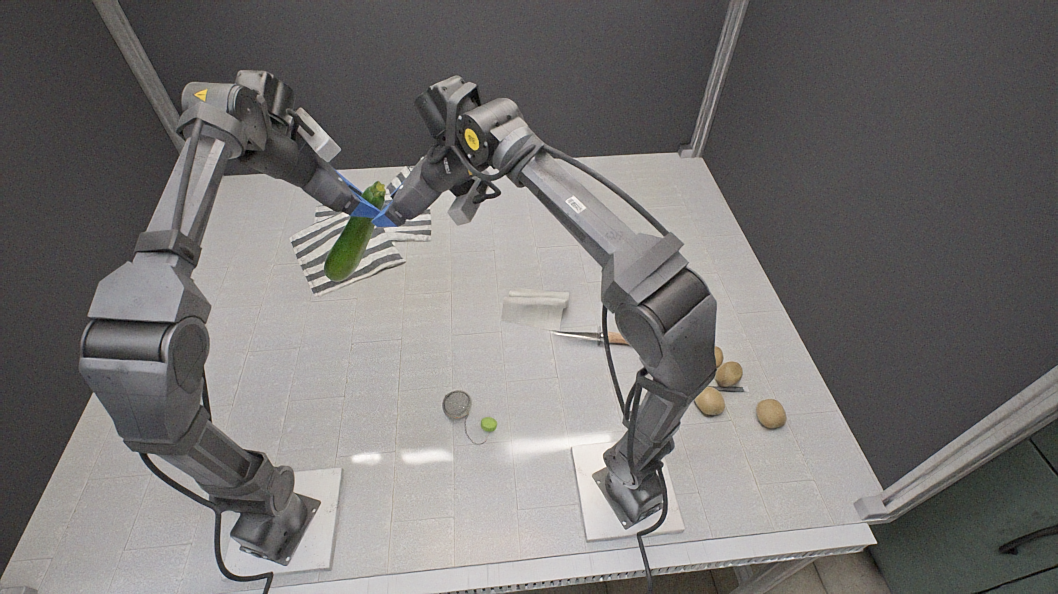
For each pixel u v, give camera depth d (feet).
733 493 2.737
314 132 2.218
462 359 3.263
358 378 3.166
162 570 2.471
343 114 4.141
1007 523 3.407
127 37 3.478
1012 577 3.407
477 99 2.060
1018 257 1.970
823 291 3.129
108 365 1.531
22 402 2.616
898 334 2.577
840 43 2.834
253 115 1.960
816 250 3.167
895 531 4.379
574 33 3.855
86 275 3.094
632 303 1.633
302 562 2.457
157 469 2.019
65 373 2.891
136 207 3.586
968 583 3.735
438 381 3.158
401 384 3.142
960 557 3.780
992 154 2.041
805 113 3.178
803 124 3.205
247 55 3.735
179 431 1.663
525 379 3.174
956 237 2.222
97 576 2.452
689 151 4.635
